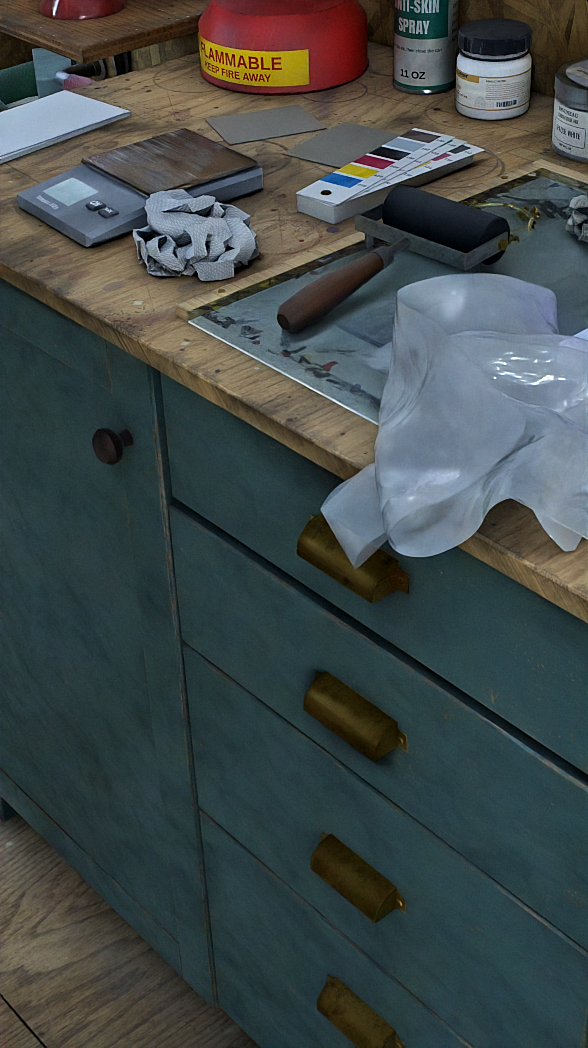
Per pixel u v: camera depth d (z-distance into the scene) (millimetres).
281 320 1102
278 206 1328
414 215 1188
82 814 1681
